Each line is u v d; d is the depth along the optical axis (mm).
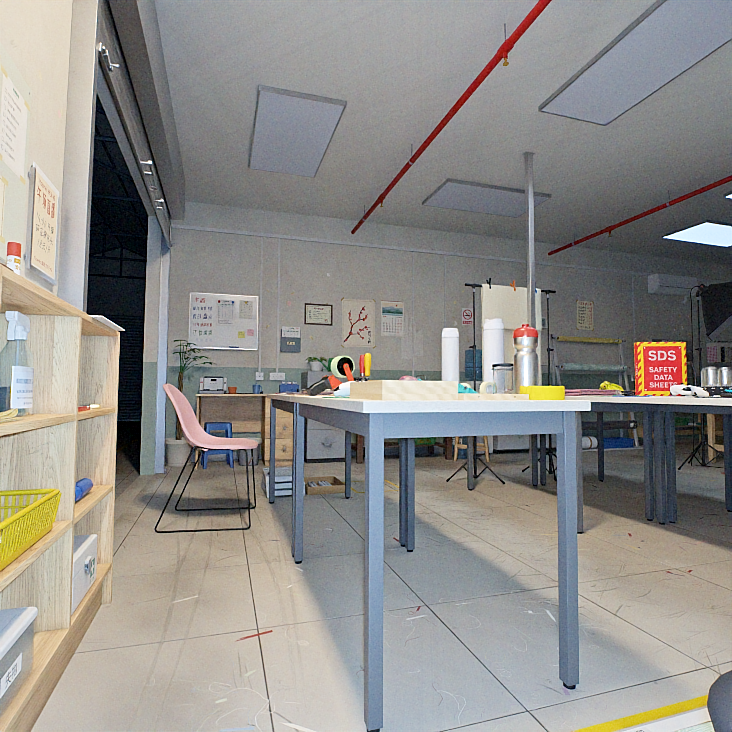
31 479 1231
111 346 1756
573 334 6740
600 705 1163
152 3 2398
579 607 1703
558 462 1279
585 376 6764
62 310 1186
